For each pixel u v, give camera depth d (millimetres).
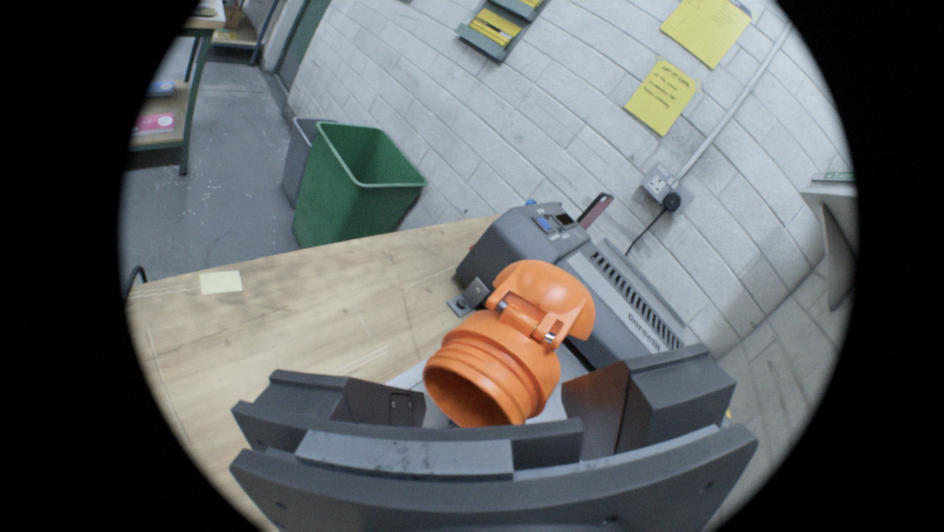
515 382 131
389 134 1403
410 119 1325
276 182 1515
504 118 1101
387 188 1113
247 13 2647
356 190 1016
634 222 928
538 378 133
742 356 702
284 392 67
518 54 1032
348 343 286
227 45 1826
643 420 60
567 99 975
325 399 66
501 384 125
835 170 532
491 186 1169
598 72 905
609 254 762
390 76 1362
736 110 693
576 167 999
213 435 140
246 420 51
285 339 245
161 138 860
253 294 252
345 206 1056
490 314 156
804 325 509
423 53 1243
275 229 1313
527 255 386
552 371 144
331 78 1611
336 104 1604
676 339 441
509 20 1018
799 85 555
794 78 559
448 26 1158
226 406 165
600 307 370
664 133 829
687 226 842
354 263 366
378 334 316
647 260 922
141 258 709
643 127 869
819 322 452
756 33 595
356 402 75
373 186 1033
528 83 1033
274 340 237
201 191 1123
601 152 949
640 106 855
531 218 415
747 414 489
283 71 2293
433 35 1203
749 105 674
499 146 1128
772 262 702
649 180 846
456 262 490
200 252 953
